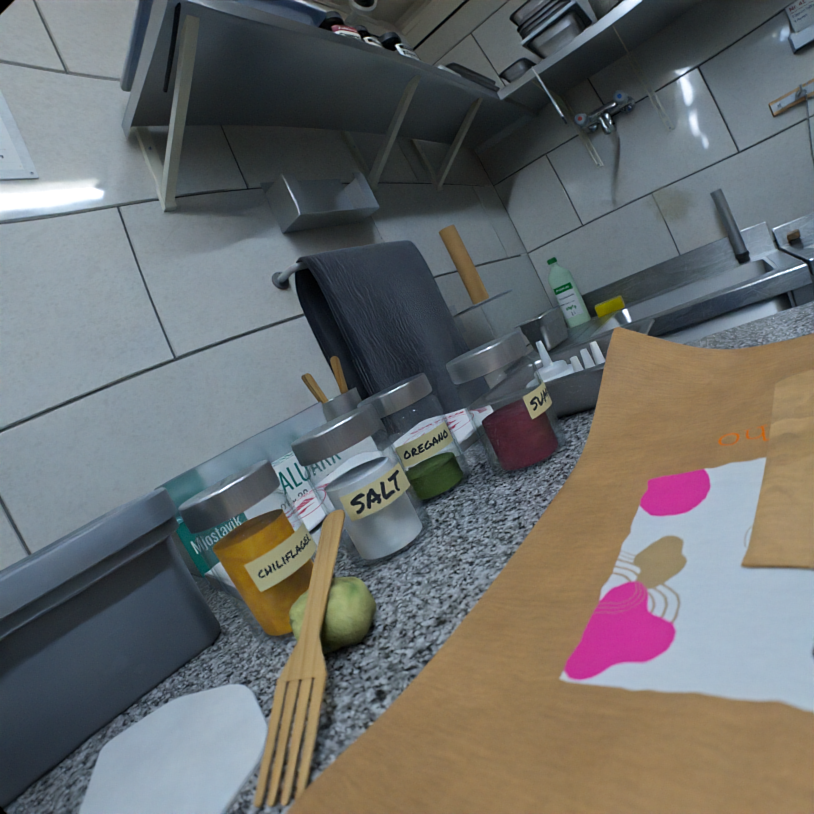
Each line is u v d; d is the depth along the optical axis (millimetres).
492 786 93
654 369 309
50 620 187
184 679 217
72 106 573
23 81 527
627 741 88
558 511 228
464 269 1069
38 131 530
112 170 609
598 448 277
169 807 122
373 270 887
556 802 82
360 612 191
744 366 276
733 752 73
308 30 604
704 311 869
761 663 87
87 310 552
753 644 93
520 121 1404
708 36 961
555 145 1384
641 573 148
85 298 552
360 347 809
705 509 161
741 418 214
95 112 599
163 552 245
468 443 452
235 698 179
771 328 322
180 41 487
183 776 135
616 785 79
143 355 605
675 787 72
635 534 173
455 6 1332
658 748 82
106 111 613
